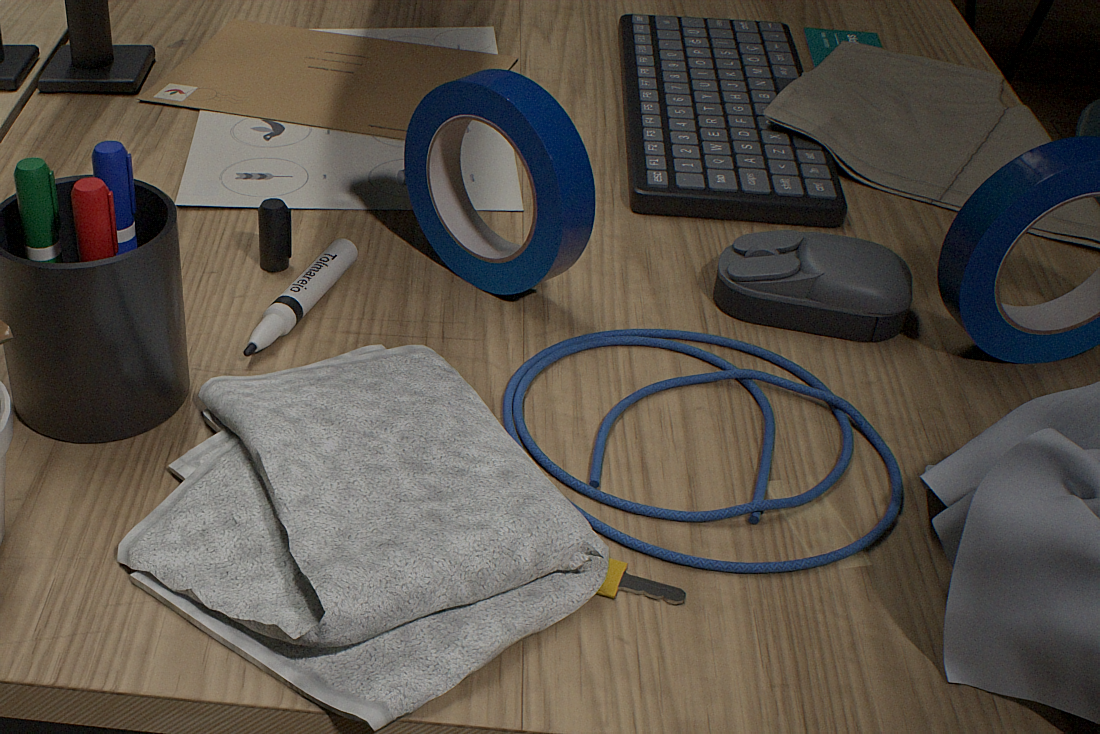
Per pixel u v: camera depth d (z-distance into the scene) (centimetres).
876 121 88.6
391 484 58.3
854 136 86.2
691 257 77.0
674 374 68.6
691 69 92.6
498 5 107.7
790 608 55.8
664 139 85.1
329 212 83.1
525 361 70.1
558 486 62.5
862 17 103.3
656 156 82.9
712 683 53.1
